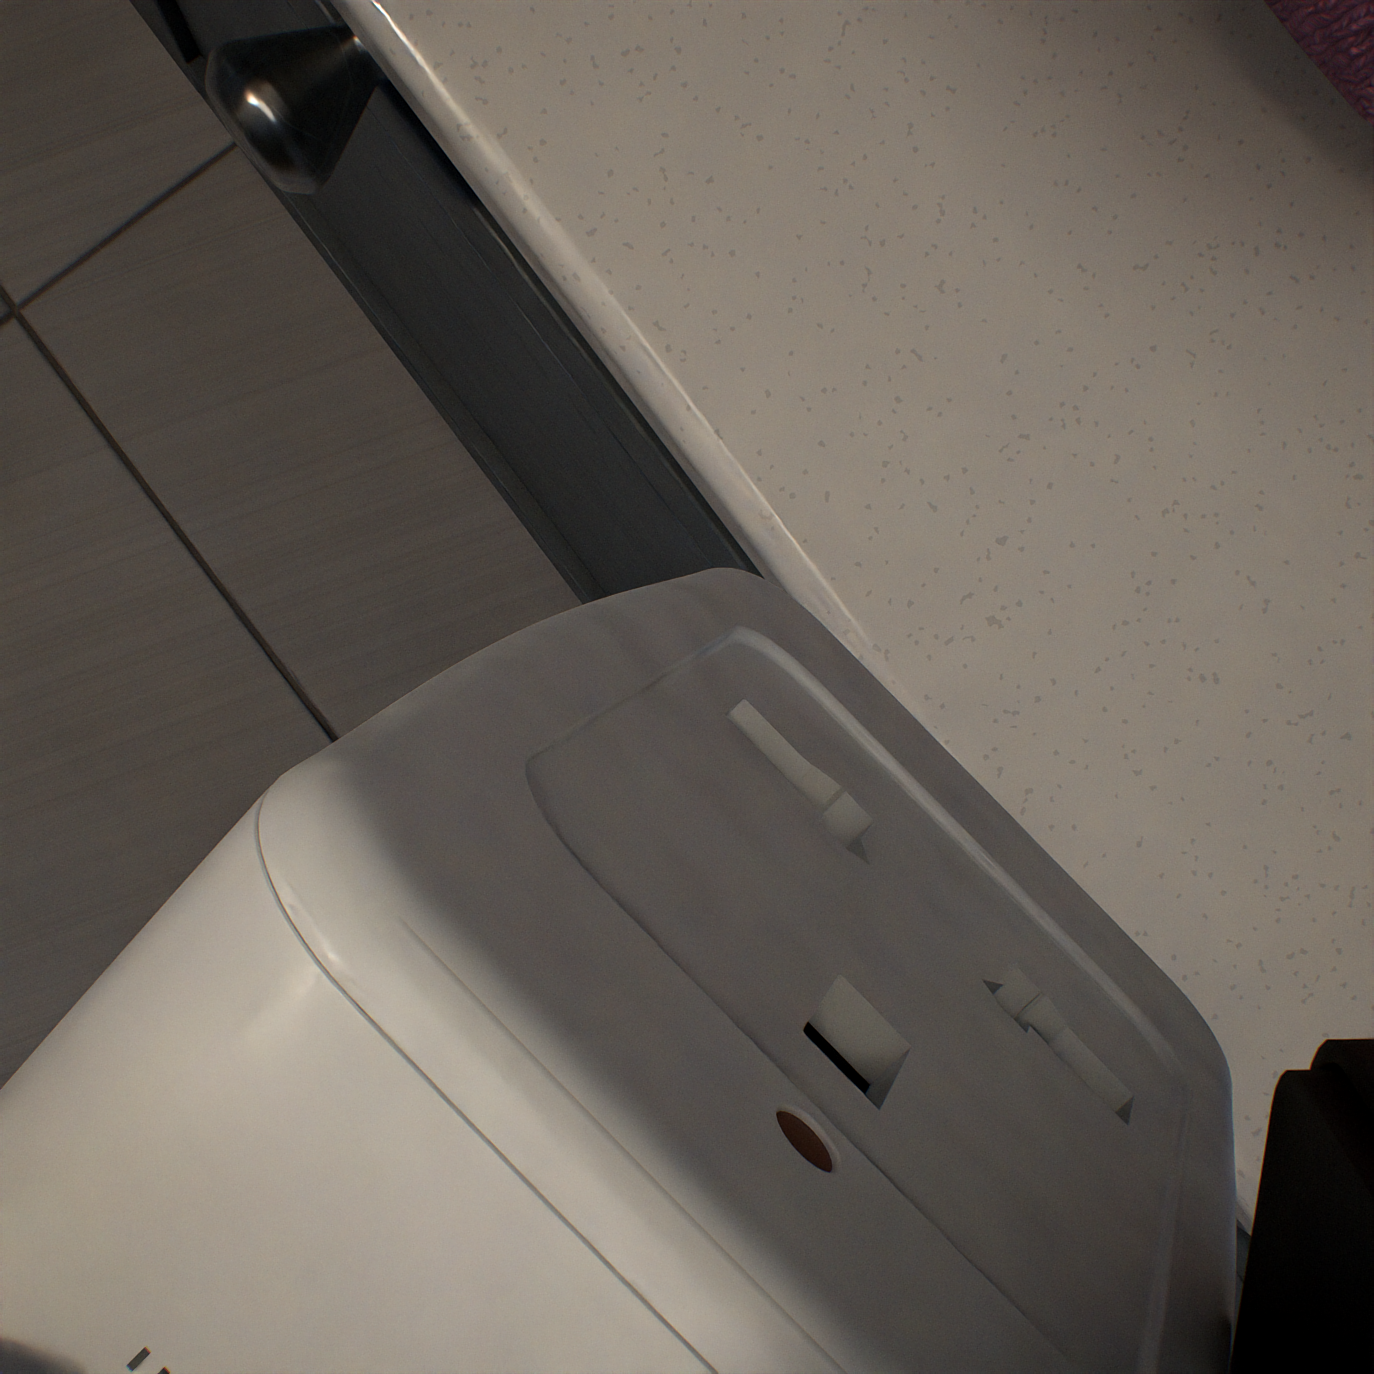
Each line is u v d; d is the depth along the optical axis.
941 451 0.328
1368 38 0.283
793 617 0.141
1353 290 0.333
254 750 1.150
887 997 0.106
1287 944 0.334
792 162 0.325
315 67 0.410
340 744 0.086
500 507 1.159
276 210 1.146
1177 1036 0.134
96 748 1.143
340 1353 0.079
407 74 0.323
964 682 0.329
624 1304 0.077
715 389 0.325
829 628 0.329
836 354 0.326
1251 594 0.332
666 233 0.324
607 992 0.083
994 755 0.329
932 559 0.328
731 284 0.325
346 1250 0.079
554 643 0.107
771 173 0.325
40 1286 0.082
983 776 0.329
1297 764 0.333
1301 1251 0.099
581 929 0.086
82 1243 0.081
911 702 0.328
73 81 1.137
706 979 0.093
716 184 0.325
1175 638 0.331
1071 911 0.138
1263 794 0.333
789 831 0.114
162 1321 0.081
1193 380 0.331
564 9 0.322
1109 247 0.330
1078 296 0.329
